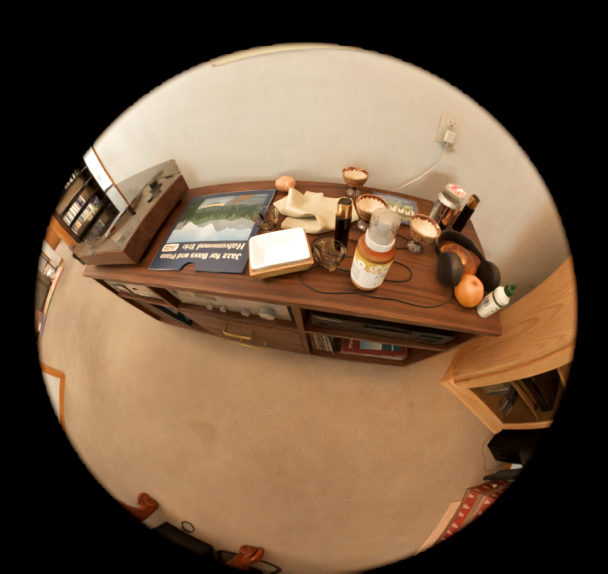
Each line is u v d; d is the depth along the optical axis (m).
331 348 0.850
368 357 0.952
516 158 0.225
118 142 0.347
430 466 0.753
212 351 1.100
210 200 0.550
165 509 0.642
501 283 0.774
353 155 0.475
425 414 0.885
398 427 0.876
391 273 0.407
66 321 1.305
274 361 1.062
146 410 0.953
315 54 0.178
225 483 0.786
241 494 0.759
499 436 0.680
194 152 0.495
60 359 1.101
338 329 0.620
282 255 0.406
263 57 0.185
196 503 0.706
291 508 0.721
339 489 0.761
